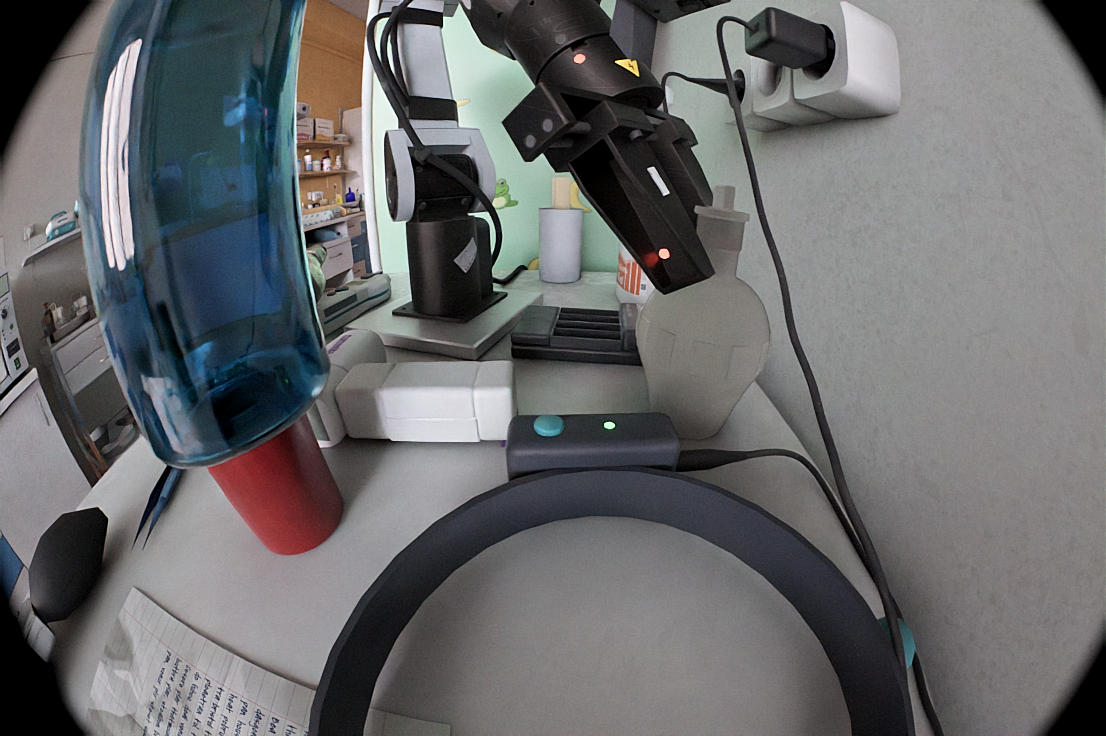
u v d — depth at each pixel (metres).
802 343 0.249
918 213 0.120
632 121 0.126
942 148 0.090
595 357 0.280
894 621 0.062
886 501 0.145
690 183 0.174
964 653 0.056
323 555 0.122
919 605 0.098
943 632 0.075
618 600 0.118
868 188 0.156
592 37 0.128
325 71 2.183
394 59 0.236
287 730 0.053
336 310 0.334
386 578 0.090
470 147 0.297
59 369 0.391
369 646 0.079
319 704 0.050
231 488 0.093
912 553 0.116
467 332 0.300
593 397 0.241
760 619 0.105
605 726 0.075
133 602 0.059
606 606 0.116
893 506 0.139
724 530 0.129
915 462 0.128
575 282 0.496
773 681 0.081
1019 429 0.065
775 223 0.280
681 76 0.236
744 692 0.080
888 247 0.149
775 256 0.138
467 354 0.280
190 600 0.079
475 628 0.106
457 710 0.078
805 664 0.084
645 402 0.237
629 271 0.380
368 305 0.388
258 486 0.098
